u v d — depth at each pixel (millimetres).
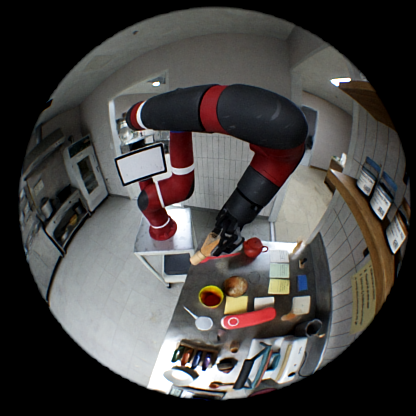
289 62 571
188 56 746
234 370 160
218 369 156
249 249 571
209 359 186
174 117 171
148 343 606
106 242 1588
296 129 108
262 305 413
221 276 540
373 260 70
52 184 1039
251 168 253
